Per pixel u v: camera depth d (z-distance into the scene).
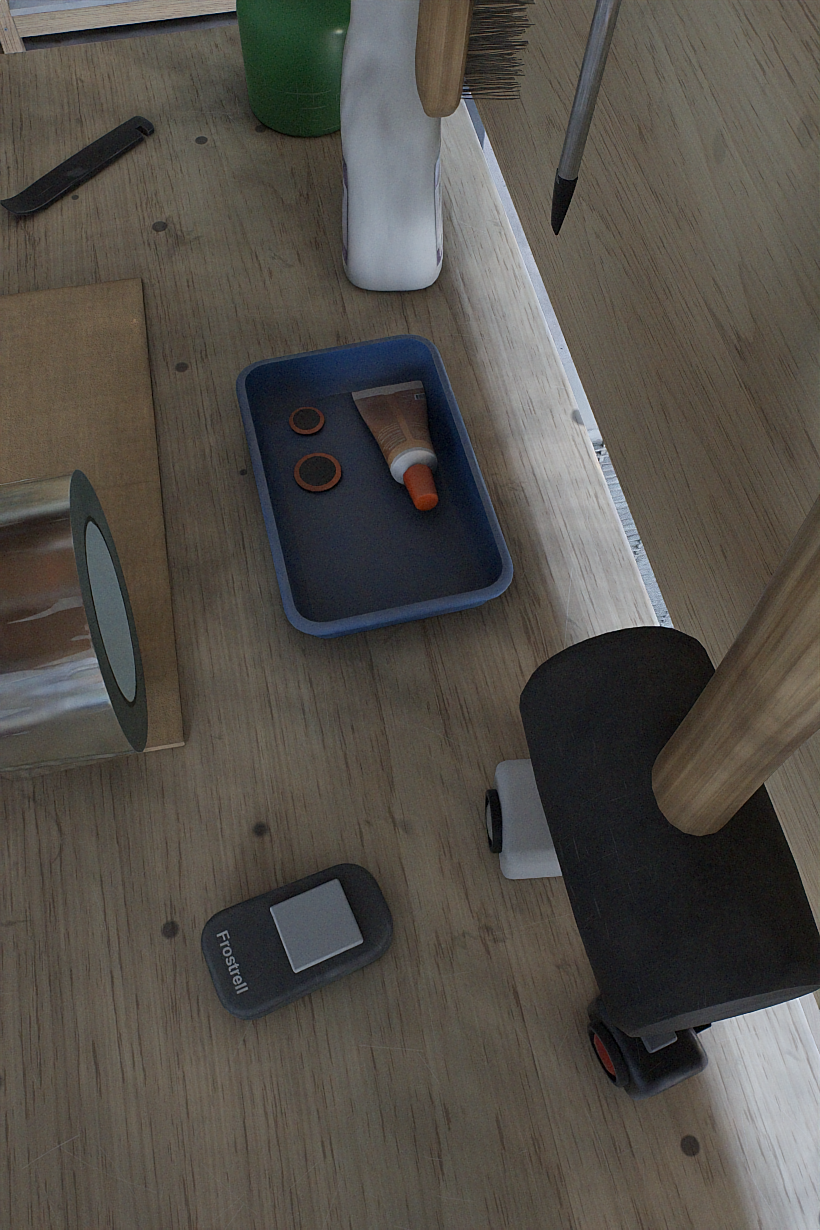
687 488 0.413
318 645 0.499
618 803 0.266
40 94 0.694
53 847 0.452
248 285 0.611
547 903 0.441
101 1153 0.396
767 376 0.332
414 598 0.510
